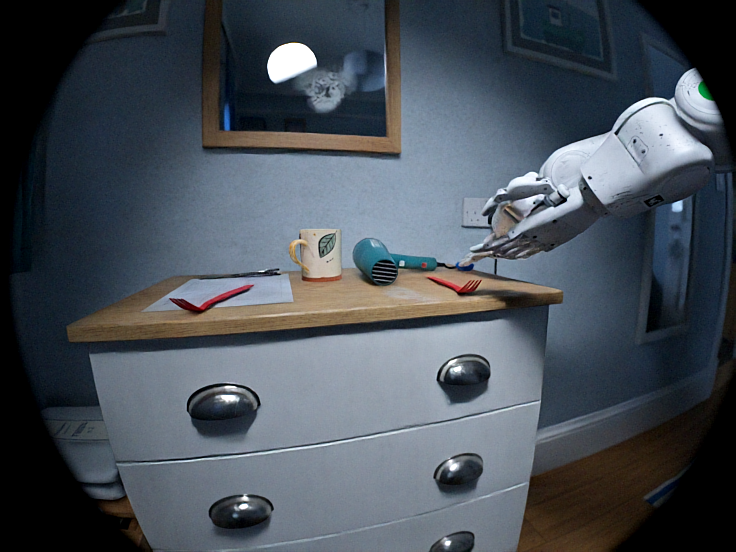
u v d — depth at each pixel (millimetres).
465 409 527
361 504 497
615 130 322
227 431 426
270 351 430
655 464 1104
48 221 668
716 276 1399
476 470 522
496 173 973
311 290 562
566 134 1030
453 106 911
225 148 767
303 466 462
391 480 506
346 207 864
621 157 312
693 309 1358
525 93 970
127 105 691
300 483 464
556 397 1155
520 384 552
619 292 1183
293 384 444
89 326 352
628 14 1066
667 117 279
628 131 309
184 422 409
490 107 943
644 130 291
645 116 293
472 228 973
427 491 528
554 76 993
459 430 529
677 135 267
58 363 706
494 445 555
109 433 382
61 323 701
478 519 571
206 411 391
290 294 527
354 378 467
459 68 903
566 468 1172
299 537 475
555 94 1002
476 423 537
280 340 432
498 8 913
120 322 366
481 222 968
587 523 896
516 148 983
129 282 741
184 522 422
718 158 271
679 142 263
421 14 854
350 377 465
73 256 696
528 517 961
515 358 542
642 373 1291
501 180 981
